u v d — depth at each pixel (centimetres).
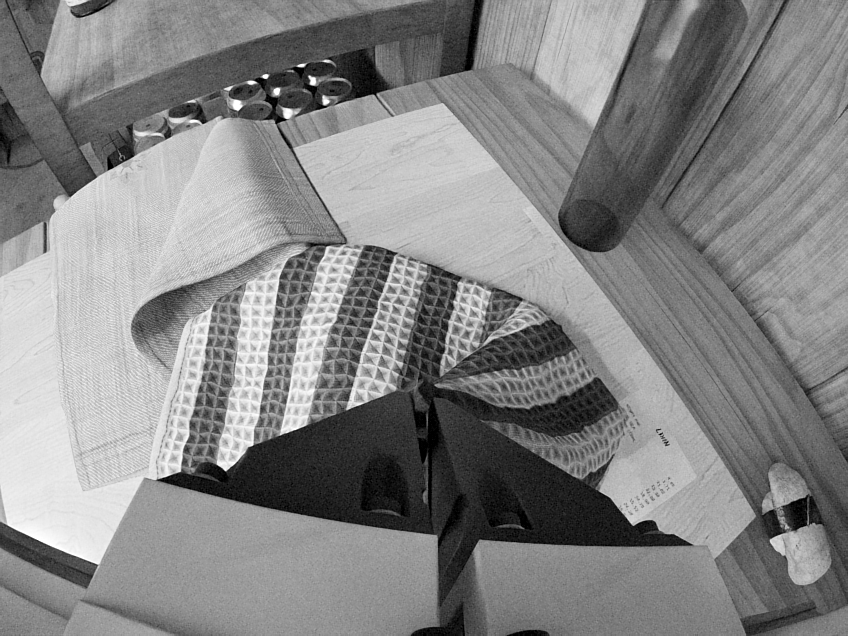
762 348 28.3
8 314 25.1
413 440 9.5
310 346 22.6
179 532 5.0
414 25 42.3
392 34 42.1
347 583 5.1
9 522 18.8
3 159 149.4
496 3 42.2
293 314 24.1
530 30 40.0
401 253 29.5
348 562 5.4
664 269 31.0
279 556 5.2
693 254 31.9
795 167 23.4
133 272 27.2
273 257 26.7
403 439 9.4
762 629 6.5
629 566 6.0
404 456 8.6
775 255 27.4
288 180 30.5
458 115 37.4
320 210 30.2
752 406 26.1
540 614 5.2
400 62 67.4
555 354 22.7
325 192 31.7
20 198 138.7
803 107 21.1
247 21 37.3
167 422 22.2
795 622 6.6
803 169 23.0
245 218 26.0
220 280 27.1
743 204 28.4
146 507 5.2
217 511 5.5
